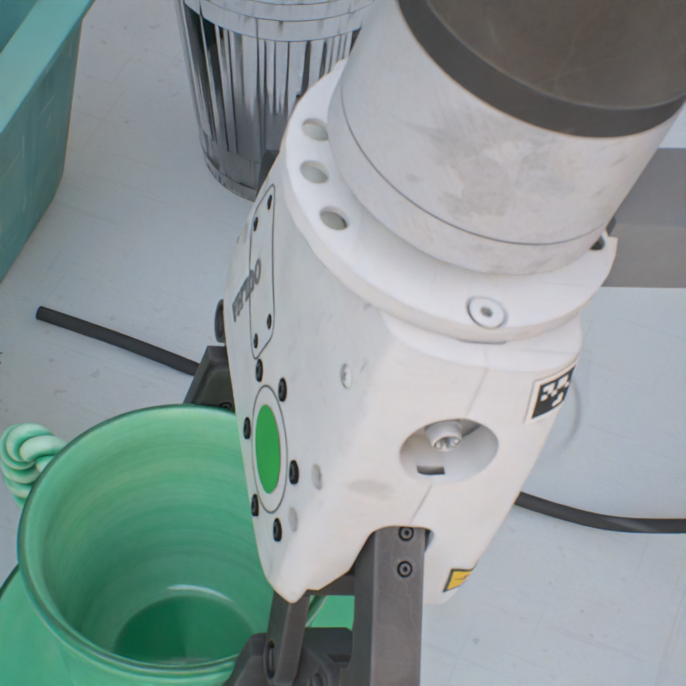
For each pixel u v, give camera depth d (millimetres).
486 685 562
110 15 744
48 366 631
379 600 408
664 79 329
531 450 396
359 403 381
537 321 376
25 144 611
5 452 530
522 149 339
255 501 439
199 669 465
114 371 631
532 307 378
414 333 370
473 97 334
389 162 356
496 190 347
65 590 523
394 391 375
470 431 402
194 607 557
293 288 410
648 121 341
